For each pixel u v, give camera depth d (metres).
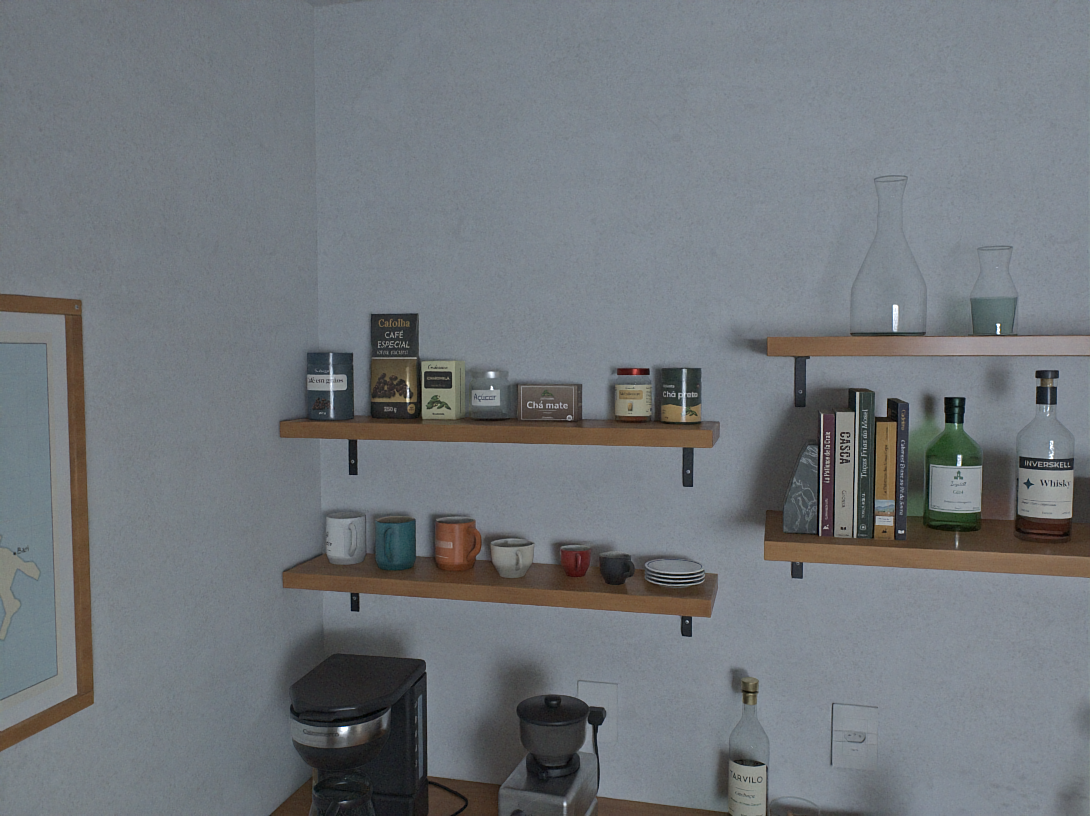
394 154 1.916
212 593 1.621
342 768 1.490
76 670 1.292
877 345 1.452
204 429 1.592
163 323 1.482
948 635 1.697
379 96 1.916
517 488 1.890
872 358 1.703
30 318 1.205
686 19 1.751
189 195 1.543
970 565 1.399
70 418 1.270
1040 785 1.673
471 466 1.913
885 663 1.728
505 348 1.879
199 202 1.570
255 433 1.748
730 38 1.733
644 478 1.823
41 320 1.223
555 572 1.805
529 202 1.849
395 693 1.538
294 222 1.878
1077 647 1.644
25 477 1.200
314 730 1.469
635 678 1.851
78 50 1.295
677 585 1.660
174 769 1.525
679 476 1.805
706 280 1.770
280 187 1.824
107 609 1.367
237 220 1.681
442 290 1.906
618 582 1.705
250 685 1.743
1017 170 1.624
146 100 1.435
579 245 1.828
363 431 1.749
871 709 1.731
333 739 1.466
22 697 1.200
